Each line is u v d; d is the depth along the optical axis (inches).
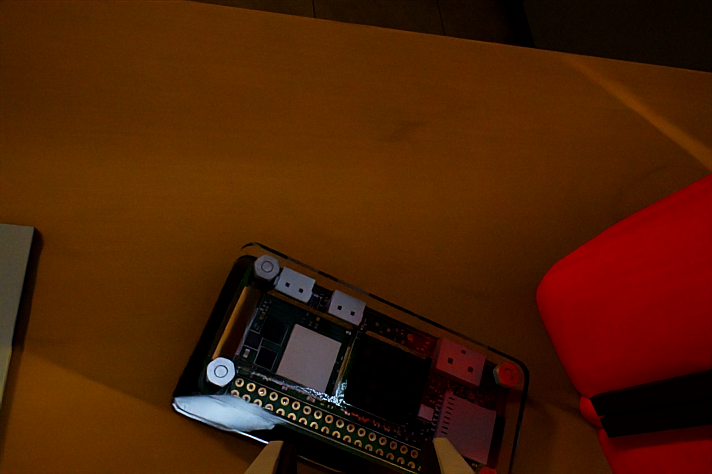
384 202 5.92
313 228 5.55
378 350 4.83
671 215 3.99
